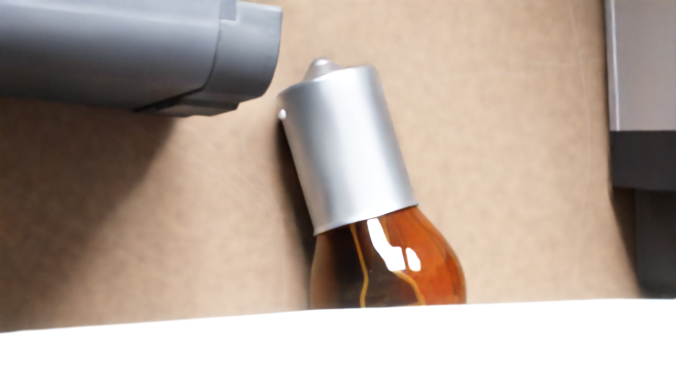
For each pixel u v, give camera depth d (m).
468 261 0.276
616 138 0.279
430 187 0.274
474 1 0.277
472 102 0.276
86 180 0.255
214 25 0.213
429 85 0.274
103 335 0.052
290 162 0.266
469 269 0.276
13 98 0.252
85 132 0.256
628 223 0.285
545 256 0.280
